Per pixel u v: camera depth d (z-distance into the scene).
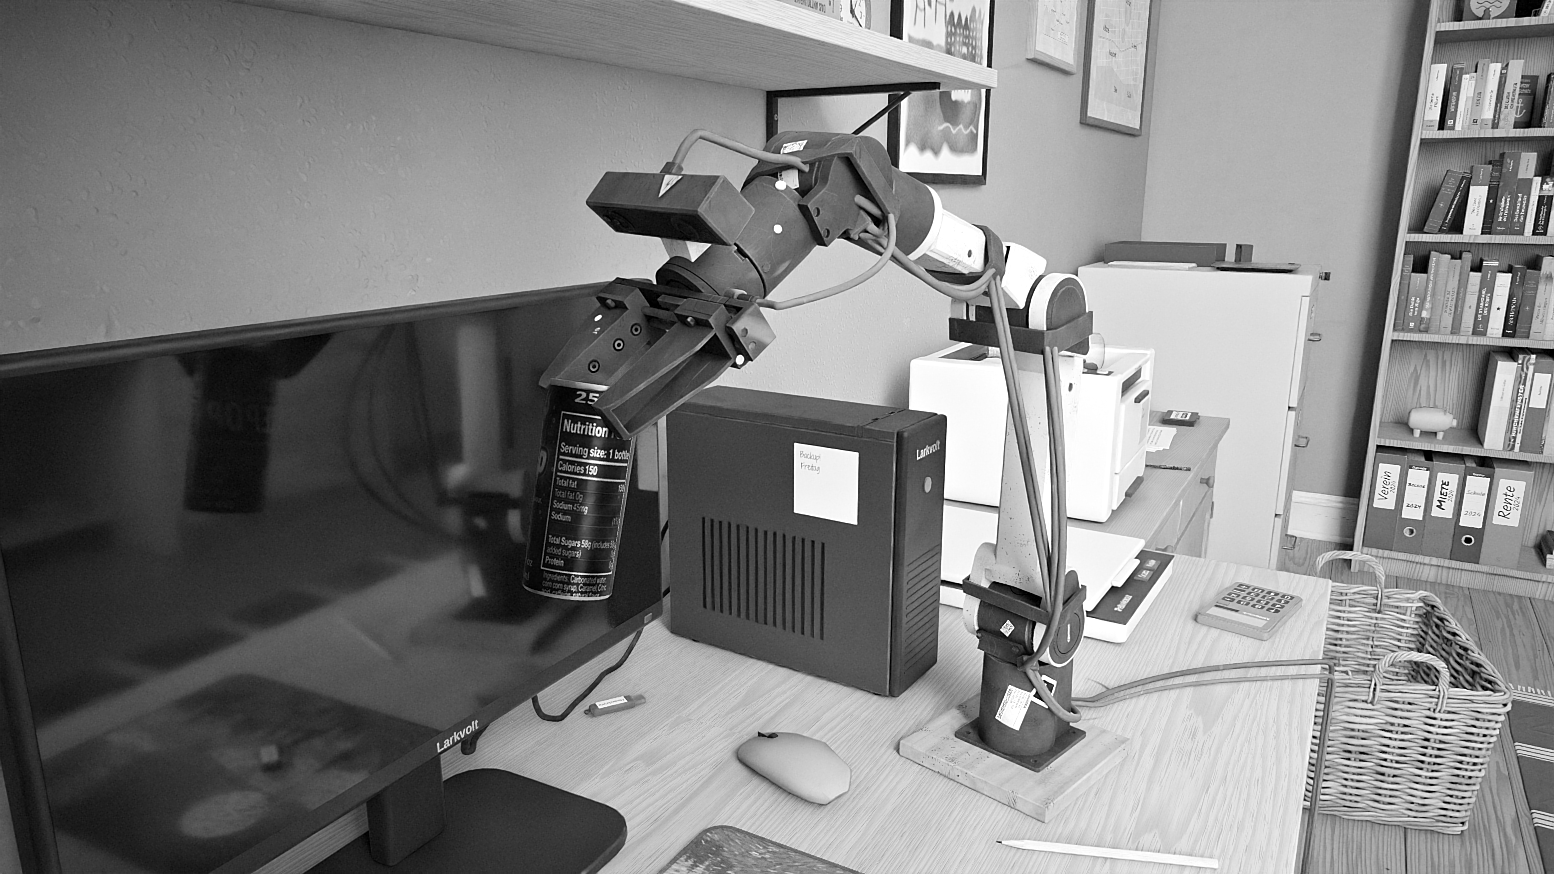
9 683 0.483
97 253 0.722
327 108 0.864
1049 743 0.929
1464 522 3.285
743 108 1.417
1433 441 3.312
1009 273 0.773
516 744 0.977
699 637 1.185
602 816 0.844
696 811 0.871
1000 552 0.914
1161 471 2.011
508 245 1.064
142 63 0.733
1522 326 3.129
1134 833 0.842
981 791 0.896
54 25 0.683
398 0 0.774
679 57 1.099
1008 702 0.914
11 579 0.477
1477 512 3.261
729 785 0.910
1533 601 3.222
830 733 0.997
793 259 0.628
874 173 0.626
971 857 0.812
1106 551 1.364
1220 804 0.882
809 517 1.066
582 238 1.161
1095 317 3.031
